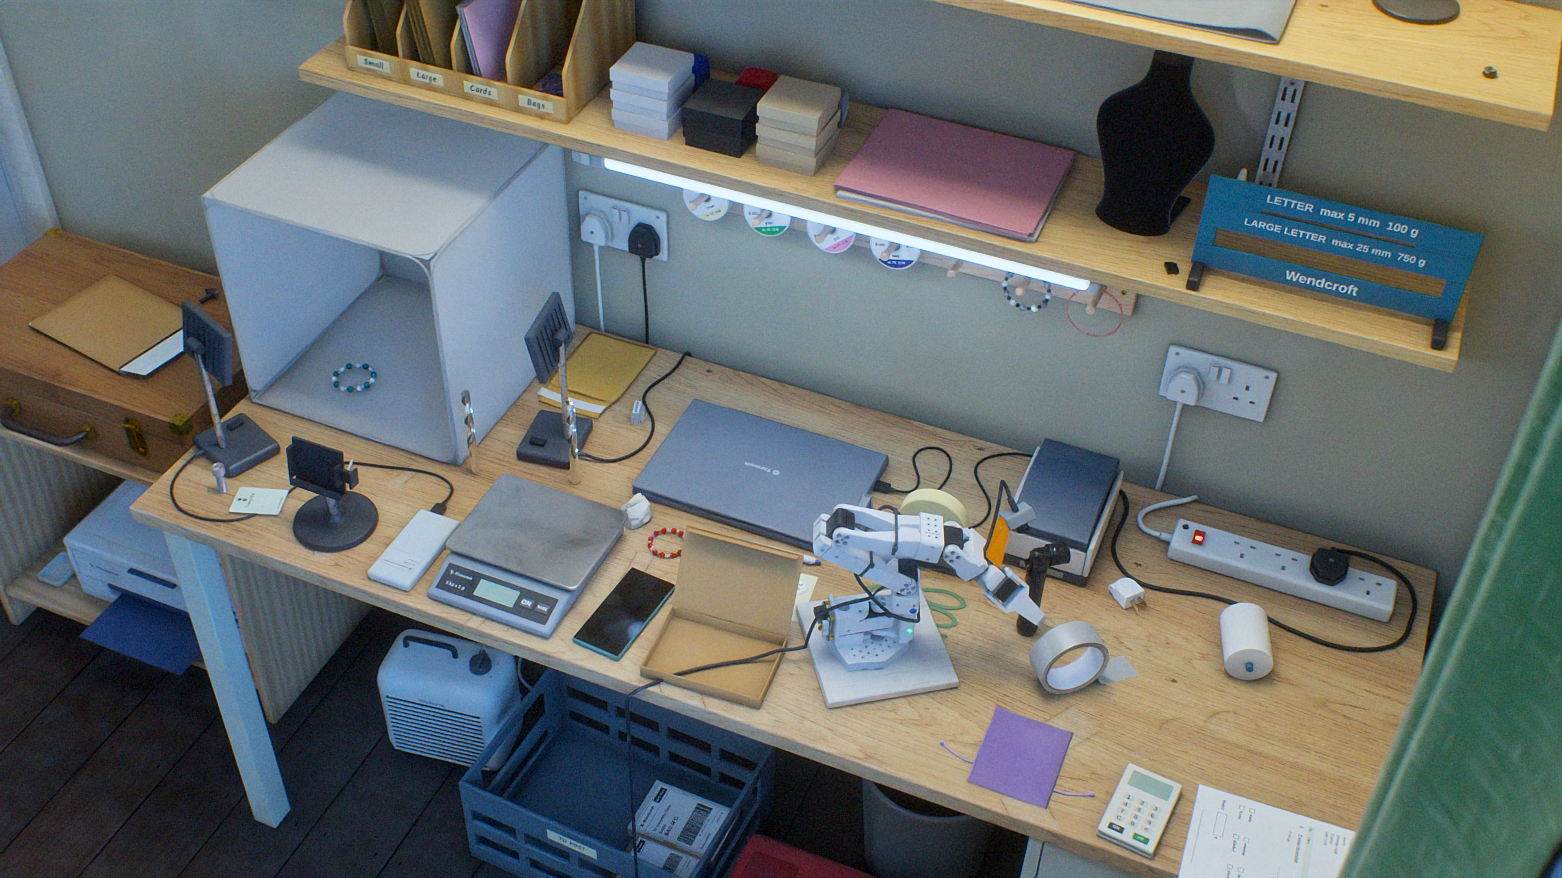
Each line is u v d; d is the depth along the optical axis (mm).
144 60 2632
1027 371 2319
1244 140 1972
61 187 2916
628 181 2391
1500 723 758
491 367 2337
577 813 2778
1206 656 2099
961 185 1968
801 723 1999
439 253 2105
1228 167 2002
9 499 2956
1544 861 721
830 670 2047
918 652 2074
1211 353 2179
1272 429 2216
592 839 2517
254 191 2196
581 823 2763
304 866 2699
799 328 2437
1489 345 2013
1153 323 2186
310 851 2721
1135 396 2272
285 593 2824
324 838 2741
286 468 2316
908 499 2158
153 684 2977
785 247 2352
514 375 2414
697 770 2867
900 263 2228
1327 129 1922
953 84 2080
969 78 2066
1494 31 1686
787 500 2265
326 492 2158
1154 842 1867
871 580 1974
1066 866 1965
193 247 2875
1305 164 1960
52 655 3022
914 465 2353
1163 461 2301
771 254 2370
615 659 2063
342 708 2948
